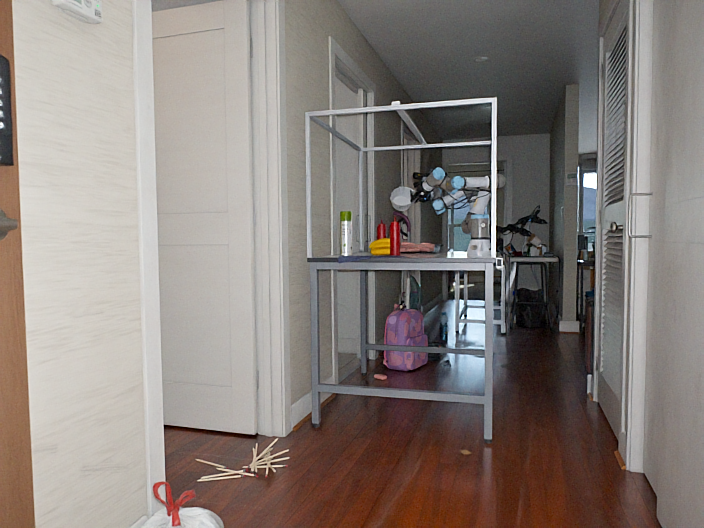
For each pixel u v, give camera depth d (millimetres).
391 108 2360
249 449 2297
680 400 1454
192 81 2435
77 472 1294
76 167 1284
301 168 2631
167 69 2471
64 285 1252
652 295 1910
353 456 2214
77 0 1230
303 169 2656
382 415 2726
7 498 920
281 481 1989
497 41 3802
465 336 4898
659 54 1832
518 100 5445
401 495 1872
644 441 2004
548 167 7202
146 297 1512
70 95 1264
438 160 7243
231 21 2352
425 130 6192
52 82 1214
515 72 4520
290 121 2498
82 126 1300
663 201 1772
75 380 1286
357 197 3964
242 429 2454
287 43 2457
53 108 1217
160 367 1575
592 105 6448
